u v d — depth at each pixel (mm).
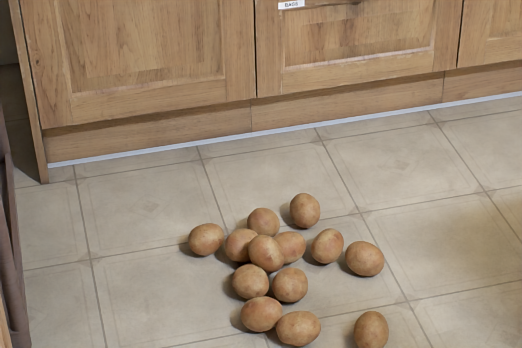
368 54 2473
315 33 2396
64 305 2109
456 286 2136
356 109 2628
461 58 2538
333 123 2633
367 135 2591
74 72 2306
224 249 2243
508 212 2332
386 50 2479
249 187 2423
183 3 2269
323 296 2118
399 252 2226
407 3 2416
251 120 2569
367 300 2106
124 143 2514
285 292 2063
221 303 2106
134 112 2395
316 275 2170
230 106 2529
